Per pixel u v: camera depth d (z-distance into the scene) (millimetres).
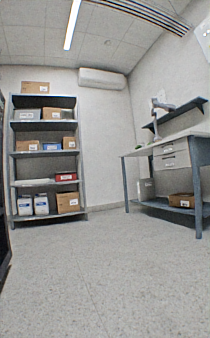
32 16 1393
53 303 533
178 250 899
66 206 1889
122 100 2849
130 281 671
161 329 353
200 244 905
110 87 2698
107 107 2713
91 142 2525
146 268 767
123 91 2888
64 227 1683
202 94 1432
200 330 298
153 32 1807
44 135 2273
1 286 610
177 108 1598
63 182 1858
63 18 1513
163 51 1882
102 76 2531
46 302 536
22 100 1929
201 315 361
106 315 461
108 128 2665
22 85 1846
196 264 696
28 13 1336
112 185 2561
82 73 2403
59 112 2029
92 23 1646
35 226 1741
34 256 989
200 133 1075
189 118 1653
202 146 1154
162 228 1355
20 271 779
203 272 610
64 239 1323
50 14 1420
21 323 395
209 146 1195
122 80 2672
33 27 1565
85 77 2423
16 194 1976
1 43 1685
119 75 2659
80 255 1007
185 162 1118
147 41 1997
